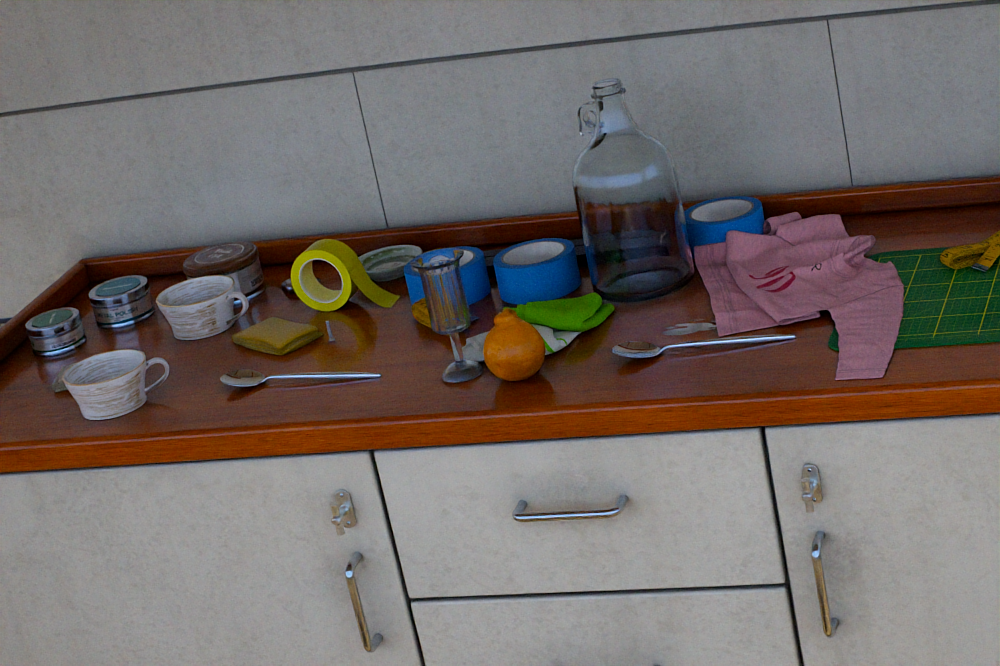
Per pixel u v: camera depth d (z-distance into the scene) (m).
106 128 3.286
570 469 2.705
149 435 2.814
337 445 2.752
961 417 2.559
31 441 2.864
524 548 2.768
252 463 2.806
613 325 2.857
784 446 2.626
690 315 2.842
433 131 3.169
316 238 3.264
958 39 2.937
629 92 3.076
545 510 2.737
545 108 3.115
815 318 2.763
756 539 2.687
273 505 2.826
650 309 2.883
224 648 2.941
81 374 2.927
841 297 2.798
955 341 2.624
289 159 3.239
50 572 2.955
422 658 2.886
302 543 2.841
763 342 2.725
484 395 2.731
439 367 2.835
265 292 3.202
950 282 2.785
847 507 2.641
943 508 2.613
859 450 2.605
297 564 2.856
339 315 3.065
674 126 3.083
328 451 2.761
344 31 3.126
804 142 3.050
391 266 3.176
